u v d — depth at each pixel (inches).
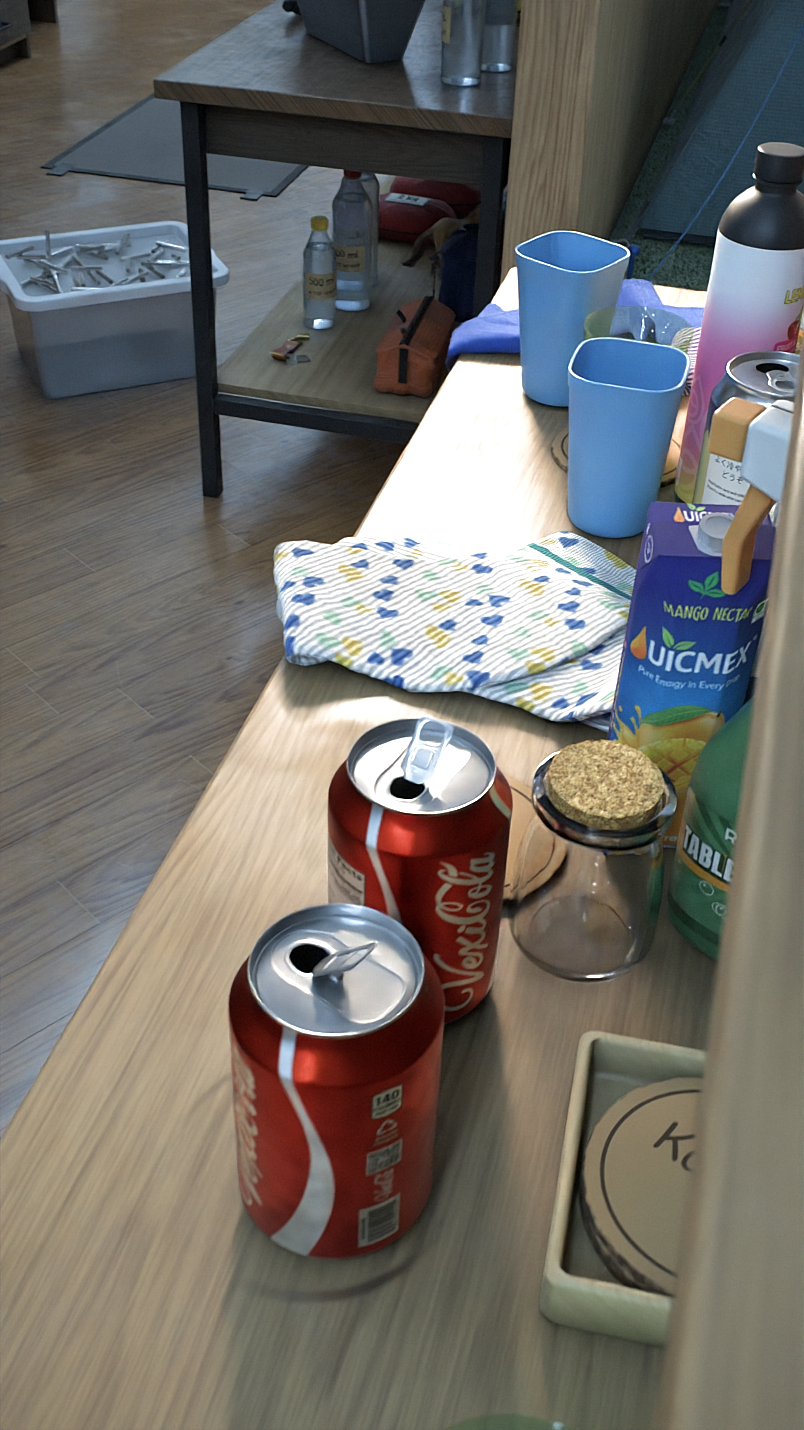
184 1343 17.99
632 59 97.65
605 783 21.41
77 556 100.09
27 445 112.50
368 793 19.85
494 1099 21.03
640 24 98.35
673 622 21.84
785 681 6.85
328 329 110.56
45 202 155.66
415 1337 18.14
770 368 30.67
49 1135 20.31
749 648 22.55
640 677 22.96
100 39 210.35
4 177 161.61
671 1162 19.45
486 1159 20.23
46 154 168.39
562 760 21.75
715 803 21.68
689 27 135.56
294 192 160.68
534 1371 17.85
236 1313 18.32
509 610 30.10
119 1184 19.73
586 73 80.15
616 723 23.93
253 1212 18.82
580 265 38.46
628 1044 20.74
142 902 23.94
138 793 80.88
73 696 87.65
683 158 98.07
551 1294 17.94
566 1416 17.42
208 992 22.45
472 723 27.96
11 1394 17.42
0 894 74.41
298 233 150.68
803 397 9.35
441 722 20.15
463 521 33.97
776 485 18.98
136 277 116.91
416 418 100.17
